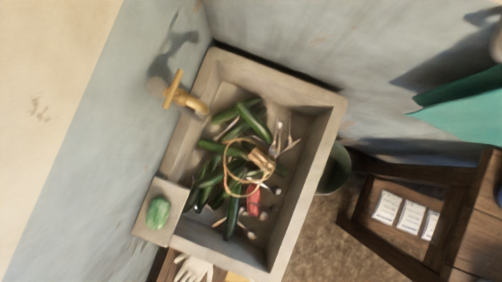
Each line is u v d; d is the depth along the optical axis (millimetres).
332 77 657
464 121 439
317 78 700
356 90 678
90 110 316
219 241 738
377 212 1220
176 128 672
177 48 497
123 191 511
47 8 212
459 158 897
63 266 398
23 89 219
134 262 811
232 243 763
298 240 1460
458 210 735
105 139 374
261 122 792
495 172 642
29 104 231
